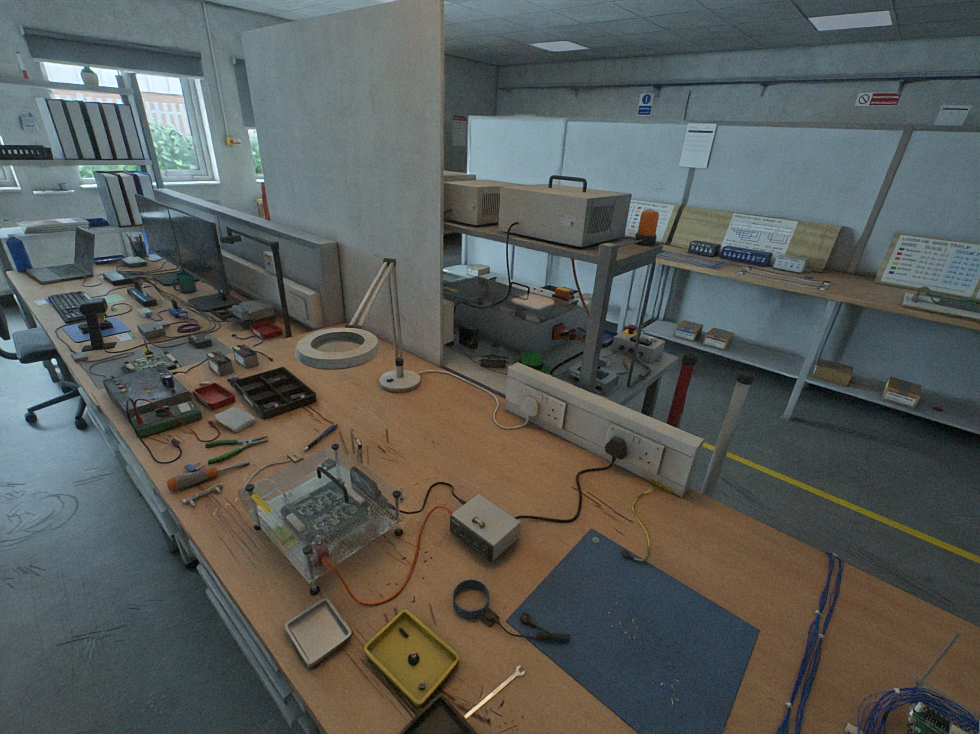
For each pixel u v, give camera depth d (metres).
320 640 0.763
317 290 1.959
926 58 4.376
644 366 1.745
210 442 1.204
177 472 1.112
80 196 4.213
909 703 0.722
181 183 4.735
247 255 2.329
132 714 1.343
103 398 1.387
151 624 1.585
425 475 1.147
